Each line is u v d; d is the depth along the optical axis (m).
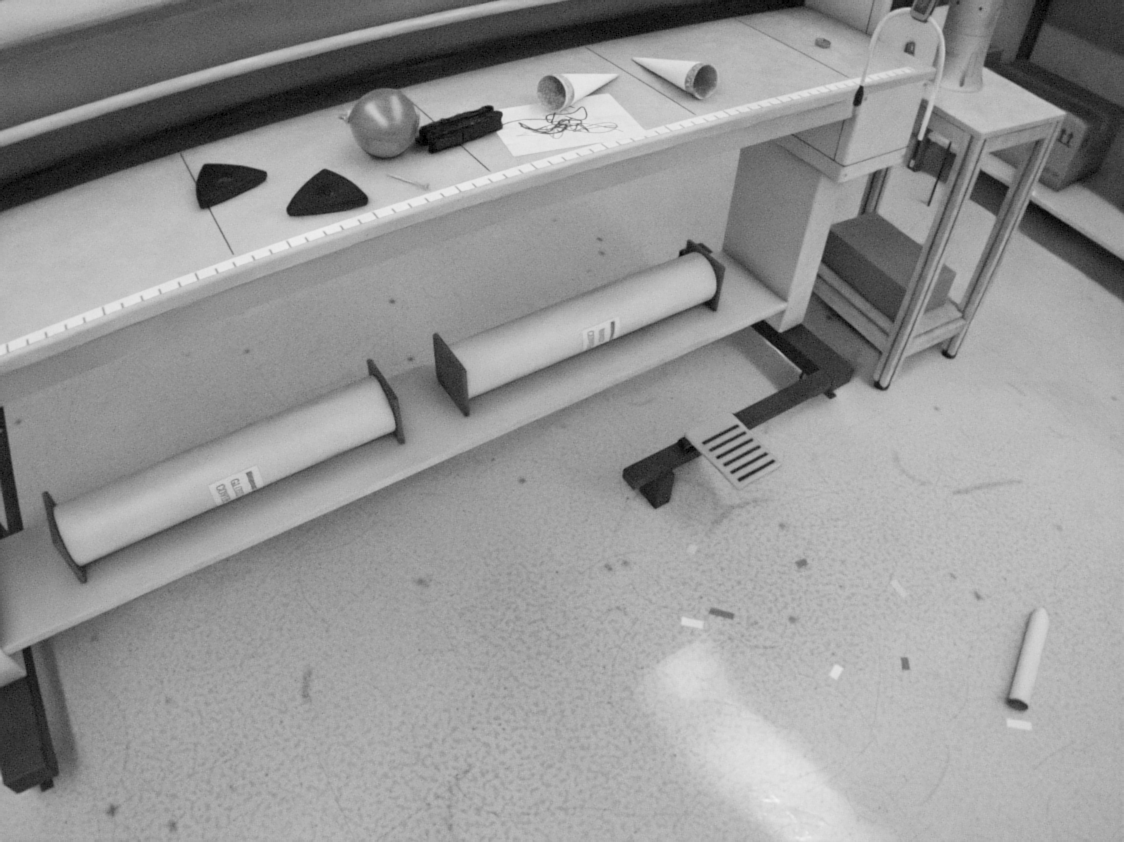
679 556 1.648
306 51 0.917
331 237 0.836
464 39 1.072
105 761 1.301
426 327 2.100
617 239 2.390
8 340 0.719
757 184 1.794
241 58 0.915
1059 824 1.266
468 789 1.314
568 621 1.541
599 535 1.679
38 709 1.247
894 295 1.909
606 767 1.348
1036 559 1.653
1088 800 1.293
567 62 1.152
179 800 1.266
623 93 1.085
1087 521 1.725
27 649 1.330
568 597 1.577
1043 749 1.362
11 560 1.320
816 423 1.910
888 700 1.436
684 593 1.589
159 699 1.389
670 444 1.853
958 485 1.791
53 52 0.835
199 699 1.395
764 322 1.967
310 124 1.009
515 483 1.764
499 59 1.160
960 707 1.423
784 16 1.336
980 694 1.441
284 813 1.267
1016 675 1.438
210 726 1.362
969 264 2.390
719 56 1.192
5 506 1.653
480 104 1.050
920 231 2.499
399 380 1.655
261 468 1.384
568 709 1.420
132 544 1.359
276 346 2.039
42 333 0.726
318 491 1.457
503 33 1.101
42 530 1.368
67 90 0.827
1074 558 1.655
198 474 1.336
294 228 0.846
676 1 1.223
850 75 1.173
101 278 0.785
